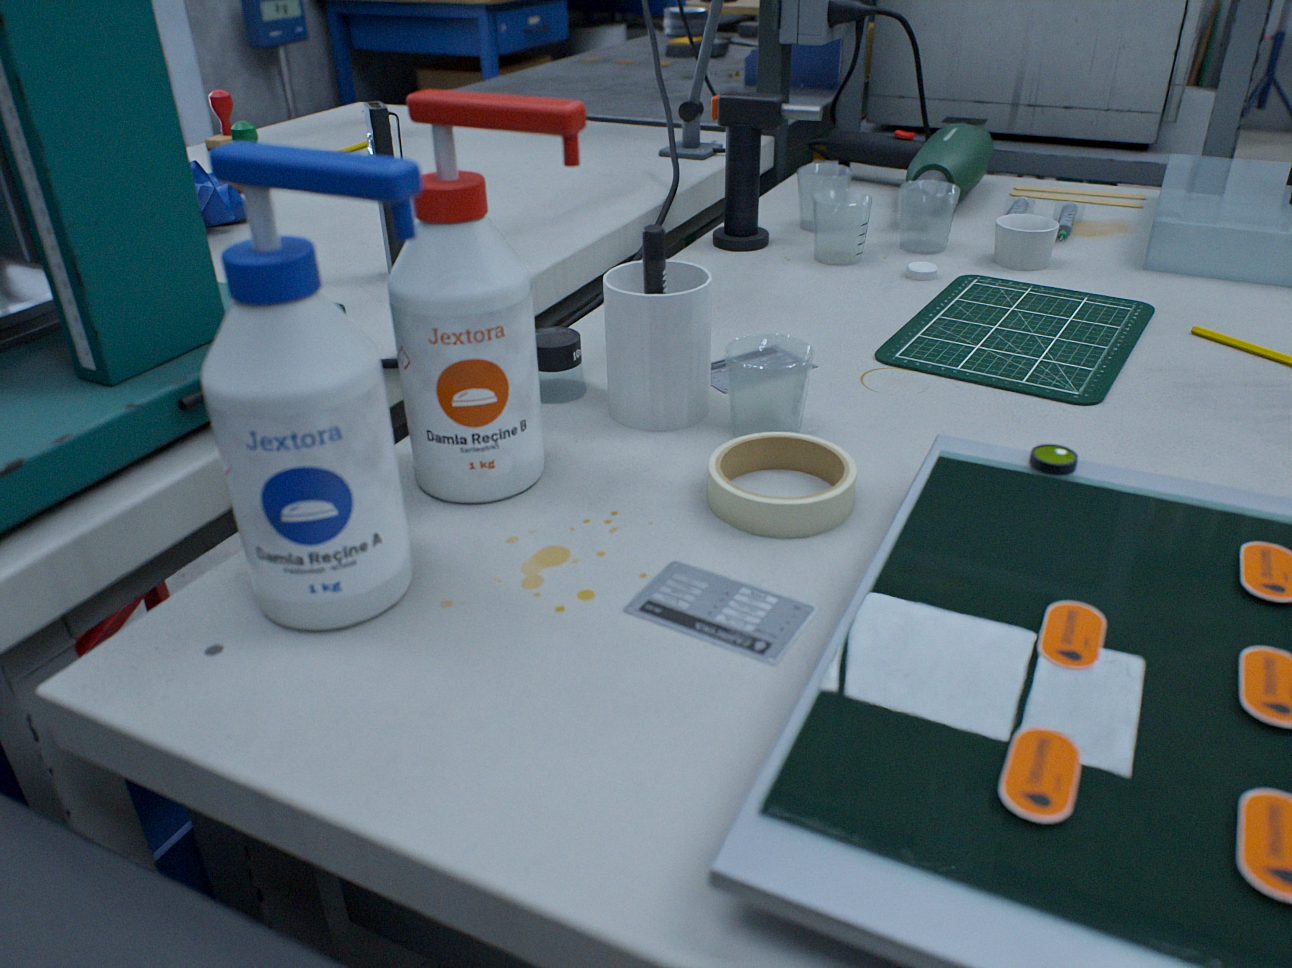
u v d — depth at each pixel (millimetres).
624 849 414
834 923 350
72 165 543
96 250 565
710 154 1232
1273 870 353
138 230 586
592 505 644
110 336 584
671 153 1120
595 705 487
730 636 529
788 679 501
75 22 528
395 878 430
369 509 519
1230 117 1238
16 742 595
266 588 532
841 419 741
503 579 577
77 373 601
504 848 416
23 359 631
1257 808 376
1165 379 789
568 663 514
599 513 636
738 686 497
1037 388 772
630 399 724
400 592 558
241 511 512
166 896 494
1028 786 388
